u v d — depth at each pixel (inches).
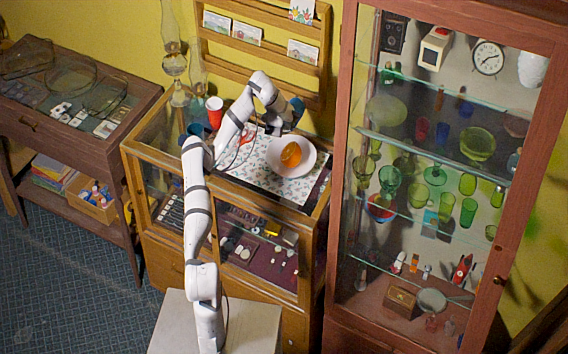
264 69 102.45
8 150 144.59
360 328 104.25
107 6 112.60
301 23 90.54
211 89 111.59
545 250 95.39
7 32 132.90
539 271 98.36
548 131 65.50
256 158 100.34
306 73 95.27
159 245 115.21
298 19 91.16
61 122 109.03
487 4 60.50
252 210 95.23
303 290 100.81
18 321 124.42
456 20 63.44
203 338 73.20
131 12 110.40
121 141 108.08
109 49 119.30
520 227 74.54
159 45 111.72
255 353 76.13
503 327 109.68
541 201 90.64
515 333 109.06
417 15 65.24
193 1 98.10
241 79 102.92
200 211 72.17
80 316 125.27
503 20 60.47
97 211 126.23
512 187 71.81
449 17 63.63
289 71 100.01
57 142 110.30
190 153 77.01
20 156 143.26
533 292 101.51
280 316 79.78
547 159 67.47
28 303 127.25
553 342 93.93
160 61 114.05
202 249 111.44
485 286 83.05
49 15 122.41
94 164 108.42
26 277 131.55
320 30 89.42
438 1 62.63
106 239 125.51
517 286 102.48
